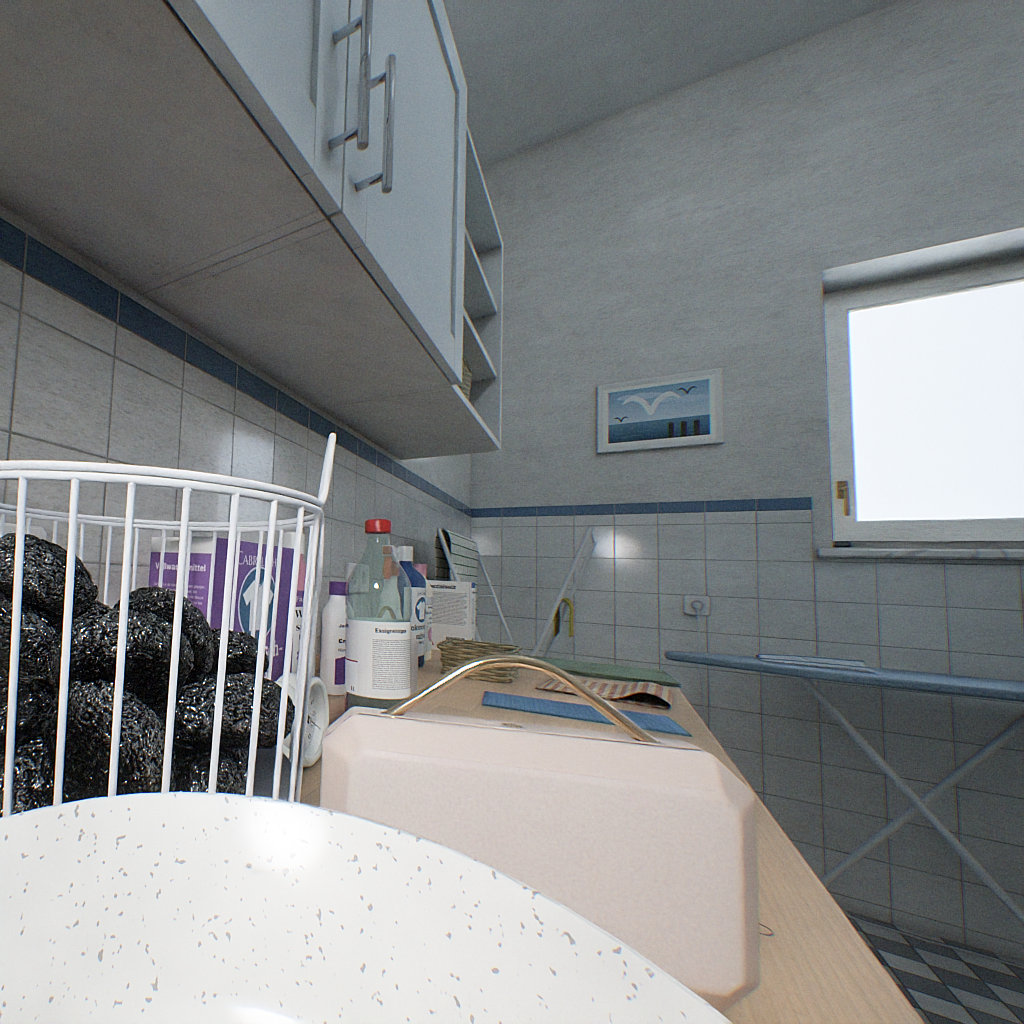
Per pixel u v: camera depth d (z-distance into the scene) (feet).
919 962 5.160
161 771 0.884
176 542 1.954
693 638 6.982
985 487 6.095
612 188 8.056
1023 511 5.922
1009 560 5.542
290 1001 0.622
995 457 6.073
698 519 7.067
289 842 0.694
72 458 2.239
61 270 2.194
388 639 1.924
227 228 2.073
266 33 1.523
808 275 6.677
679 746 0.834
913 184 6.219
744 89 7.230
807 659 5.816
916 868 5.709
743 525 6.796
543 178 8.657
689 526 7.116
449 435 4.790
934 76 6.202
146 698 1.057
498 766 0.833
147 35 1.341
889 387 6.611
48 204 1.989
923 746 5.760
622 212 7.947
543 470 8.251
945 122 6.117
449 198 3.402
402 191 2.616
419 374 3.424
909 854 5.746
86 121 1.609
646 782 0.787
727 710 6.719
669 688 3.522
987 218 5.865
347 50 2.016
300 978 0.630
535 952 0.512
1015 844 5.352
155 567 2.004
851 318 6.866
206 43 1.360
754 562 6.702
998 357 6.130
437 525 7.047
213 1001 0.631
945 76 6.151
